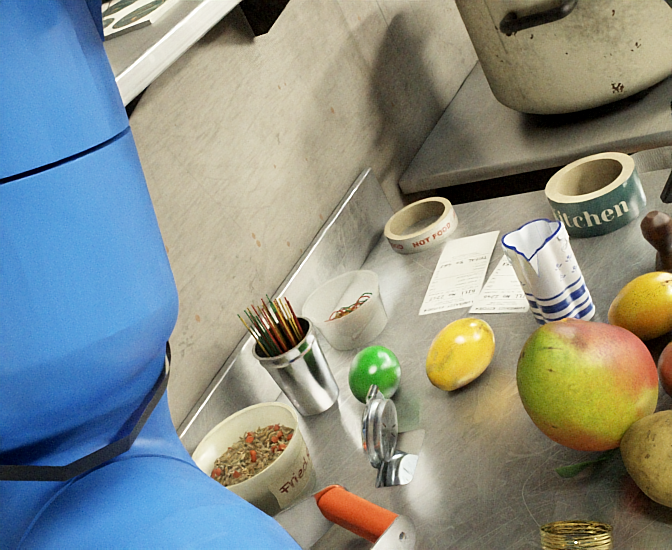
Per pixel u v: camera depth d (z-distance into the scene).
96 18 0.398
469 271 1.215
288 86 1.285
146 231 0.399
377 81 1.461
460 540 0.867
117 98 0.394
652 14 1.270
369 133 1.427
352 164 1.383
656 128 1.265
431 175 1.436
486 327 1.027
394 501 0.944
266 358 1.072
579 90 1.321
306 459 1.000
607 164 1.203
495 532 0.858
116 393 0.445
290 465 0.973
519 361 0.823
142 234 0.395
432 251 1.298
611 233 1.154
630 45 1.281
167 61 0.713
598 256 1.127
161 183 1.080
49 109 0.357
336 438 1.062
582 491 0.853
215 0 0.763
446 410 1.021
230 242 1.160
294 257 1.254
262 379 1.155
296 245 1.260
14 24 0.348
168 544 0.381
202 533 0.386
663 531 0.783
